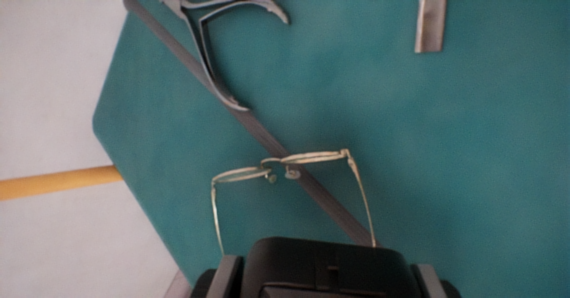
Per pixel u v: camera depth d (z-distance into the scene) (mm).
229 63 359
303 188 308
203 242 388
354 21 277
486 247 226
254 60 339
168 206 424
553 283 206
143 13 444
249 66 343
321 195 296
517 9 214
